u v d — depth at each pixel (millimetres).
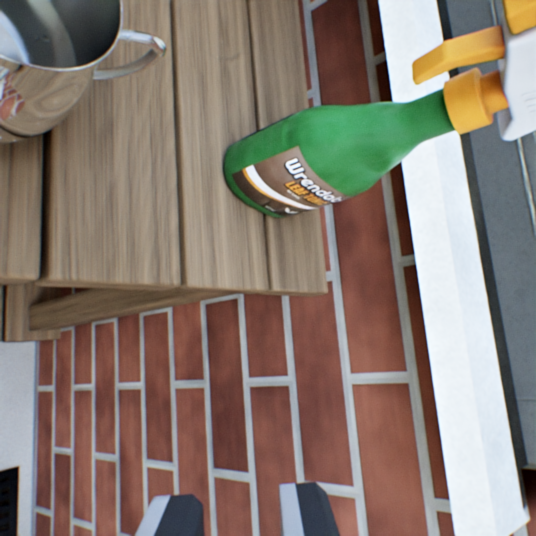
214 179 321
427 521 401
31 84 159
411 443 417
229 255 319
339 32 515
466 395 343
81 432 777
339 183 305
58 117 191
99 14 195
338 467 461
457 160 398
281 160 294
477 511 330
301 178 300
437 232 369
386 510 425
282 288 361
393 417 430
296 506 75
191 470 597
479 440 334
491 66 417
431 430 406
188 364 621
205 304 612
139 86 283
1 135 178
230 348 574
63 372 837
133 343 707
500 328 385
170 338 651
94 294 577
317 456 478
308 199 327
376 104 279
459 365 348
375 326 451
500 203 400
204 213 307
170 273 275
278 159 295
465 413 342
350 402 460
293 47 447
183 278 288
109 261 244
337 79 511
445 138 393
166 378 648
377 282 454
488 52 215
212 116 332
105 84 263
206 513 572
